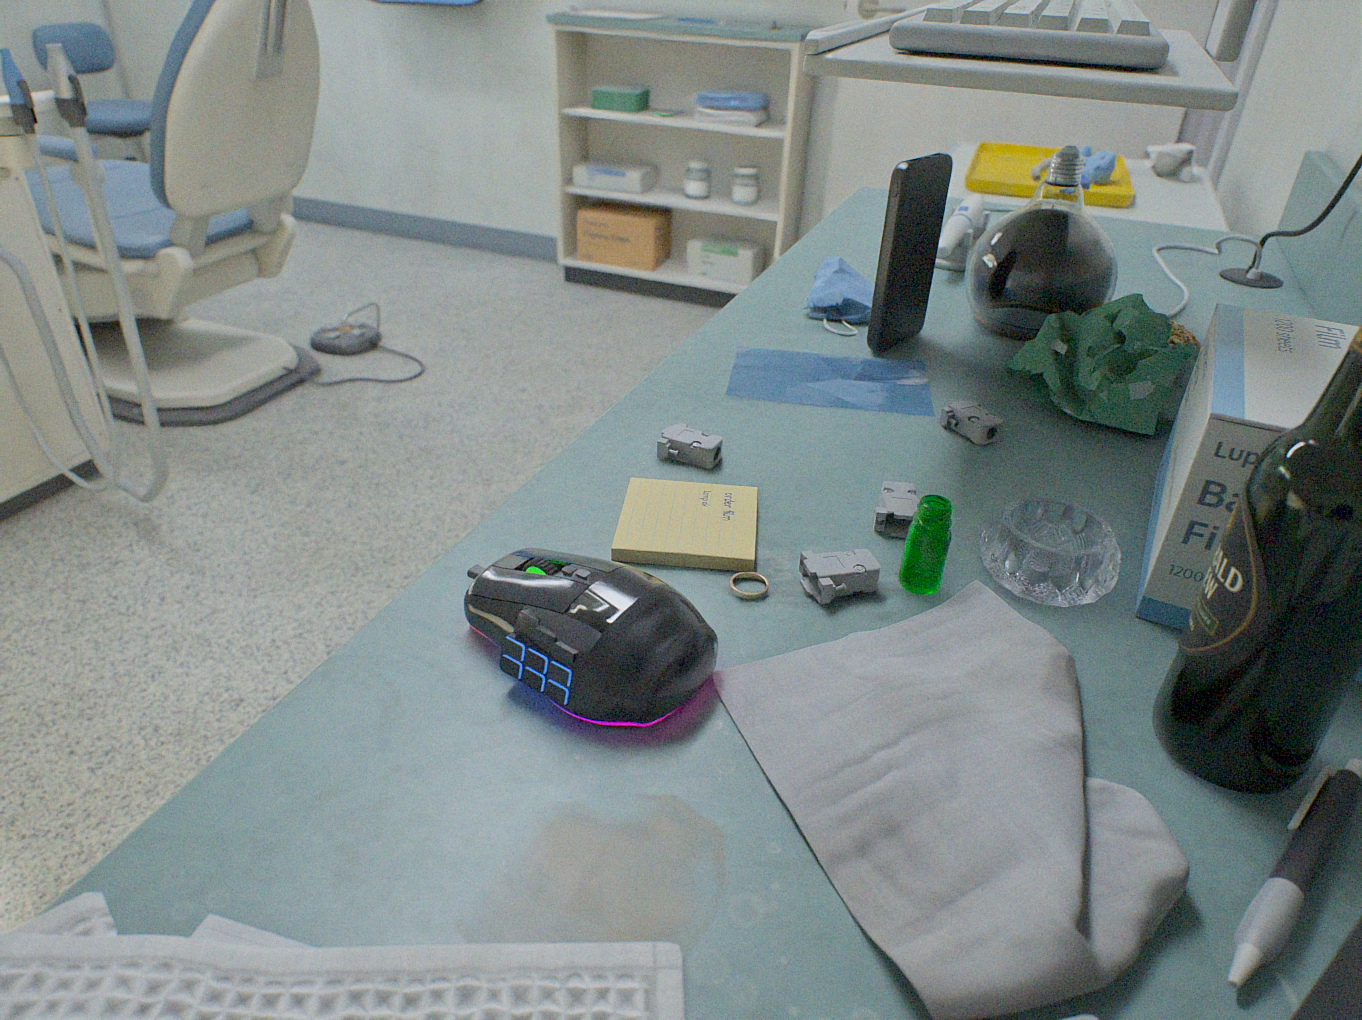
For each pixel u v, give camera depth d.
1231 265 1.014
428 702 0.400
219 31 1.941
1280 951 0.315
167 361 2.623
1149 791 0.373
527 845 0.340
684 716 0.399
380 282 3.462
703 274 3.340
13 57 3.694
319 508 2.122
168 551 1.958
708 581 0.482
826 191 3.073
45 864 1.307
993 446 0.625
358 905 0.316
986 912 0.306
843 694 0.403
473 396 2.656
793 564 0.498
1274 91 1.445
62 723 1.534
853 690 0.404
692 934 0.312
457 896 0.321
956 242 0.929
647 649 0.386
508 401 2.637
